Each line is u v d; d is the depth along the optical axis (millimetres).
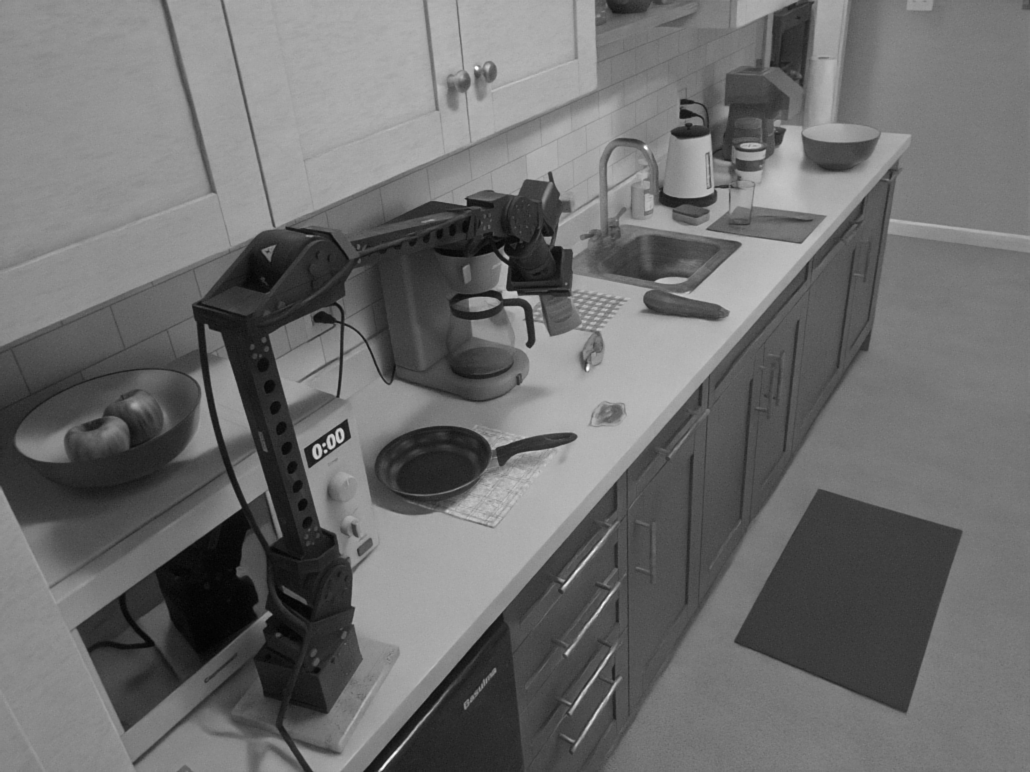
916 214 4531
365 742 1022
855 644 2219
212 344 1444
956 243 4470
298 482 978
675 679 2169
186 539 993
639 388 1687
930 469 2840
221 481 1036
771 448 2554
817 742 1987
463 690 1177
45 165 851
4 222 831
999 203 4286
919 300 3926
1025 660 2148
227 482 1033
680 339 1853
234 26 986
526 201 1197
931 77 4198
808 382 2773
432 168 1822
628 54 2435
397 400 1711
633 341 1860
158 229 963
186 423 1025
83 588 893
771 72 2818
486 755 1285
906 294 3990
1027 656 2159
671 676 2178
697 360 1768
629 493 1638
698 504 2033
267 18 1021
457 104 1356
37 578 553
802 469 2887
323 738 1011
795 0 2593
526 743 1496
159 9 914
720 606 2374
